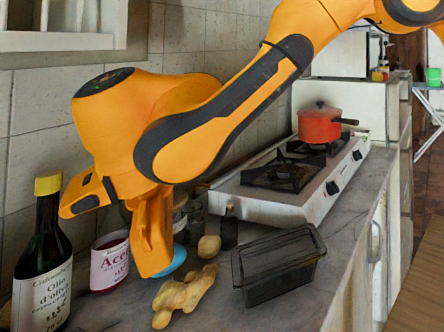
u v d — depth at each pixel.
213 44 1.011
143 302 0.529
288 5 0.432
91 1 0.525
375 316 1.246
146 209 0.394
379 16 0.483
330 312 0.517
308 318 0.499
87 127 0.352
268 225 0.729
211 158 0.351
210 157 0.350
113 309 0.515
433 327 0.470
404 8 0.403
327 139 1.048
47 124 0.584
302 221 0.703
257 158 0.979
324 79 1.484
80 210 0.375
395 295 1.279
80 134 0.359
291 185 0.813
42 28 0.418
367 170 1.073
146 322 0.491
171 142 0.323
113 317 0.500
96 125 0.353
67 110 0.616
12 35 0.383
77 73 0.634
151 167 0.318
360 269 0.813
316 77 1.567
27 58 0.564
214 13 1.018
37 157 0.569
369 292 0.902
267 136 1.309
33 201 0.562
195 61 0.936
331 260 0.632
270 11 1.349
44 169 0.578
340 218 0.782
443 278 0.567
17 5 0.552
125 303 0.527
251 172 0.828
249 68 0.371
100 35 0.482
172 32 0.858
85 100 0.345
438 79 3.091
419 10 0.405
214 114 0.345
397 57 3.772
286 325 0.487
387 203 1.323
